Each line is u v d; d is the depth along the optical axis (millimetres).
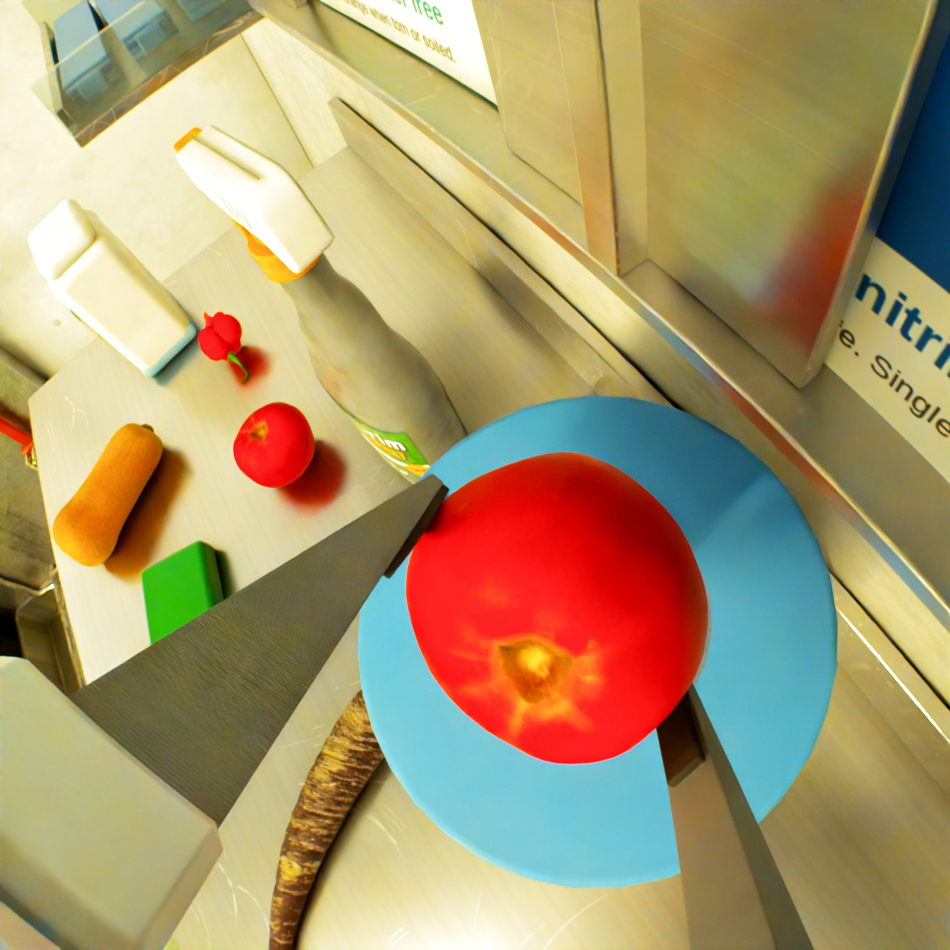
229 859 373
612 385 413
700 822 95
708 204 90
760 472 207
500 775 186
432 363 502
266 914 352
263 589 63
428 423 366
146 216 1010
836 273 74
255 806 385
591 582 104
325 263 295
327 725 399
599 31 72
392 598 219
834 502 95
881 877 286
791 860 303
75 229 439
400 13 156
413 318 527
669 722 122
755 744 173
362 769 354
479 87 149
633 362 396
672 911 307
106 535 474
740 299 99
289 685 54
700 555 201
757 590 192
